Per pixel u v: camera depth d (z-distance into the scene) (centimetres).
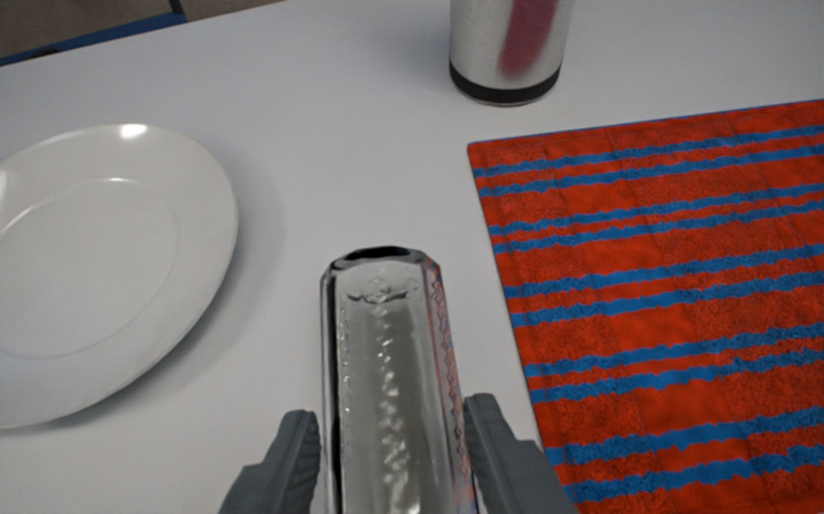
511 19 28.6
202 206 29.9
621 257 27.0
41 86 39.4
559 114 33.4
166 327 25.6
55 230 30.9
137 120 36.4
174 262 28.7
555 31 29.9
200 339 26.8
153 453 23.8
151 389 25.5
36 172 32.5
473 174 31.0
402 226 29.6
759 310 24.8
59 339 26.9
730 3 38.2
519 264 27.2
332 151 33.2
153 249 29.5
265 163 33.1
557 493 12.5
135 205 31.4
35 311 27.9
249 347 26.3
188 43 40.8
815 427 21.7
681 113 32.6
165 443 24.0
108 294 28.1
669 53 35.7
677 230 27.6
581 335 24.9
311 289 27.9
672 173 29.6
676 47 36.0
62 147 33.1
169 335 25.2
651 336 24.5
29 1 122.3
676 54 35.6
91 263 29.4
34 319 27.7
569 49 36.7
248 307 27.6
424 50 37.9
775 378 23.0
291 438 16.7
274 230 30.2
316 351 25.9
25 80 40.0
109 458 23.9
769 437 21.7
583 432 22.5
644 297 25.6
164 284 27.9
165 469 23.4
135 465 23.6
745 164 29.5
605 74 35.0
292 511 14.1
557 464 21.9
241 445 23.7
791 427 21.8
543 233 28.1
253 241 29.9
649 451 21.8
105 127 33.4
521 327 25.3
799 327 24.1
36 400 24.0
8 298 28.5
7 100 38.9
